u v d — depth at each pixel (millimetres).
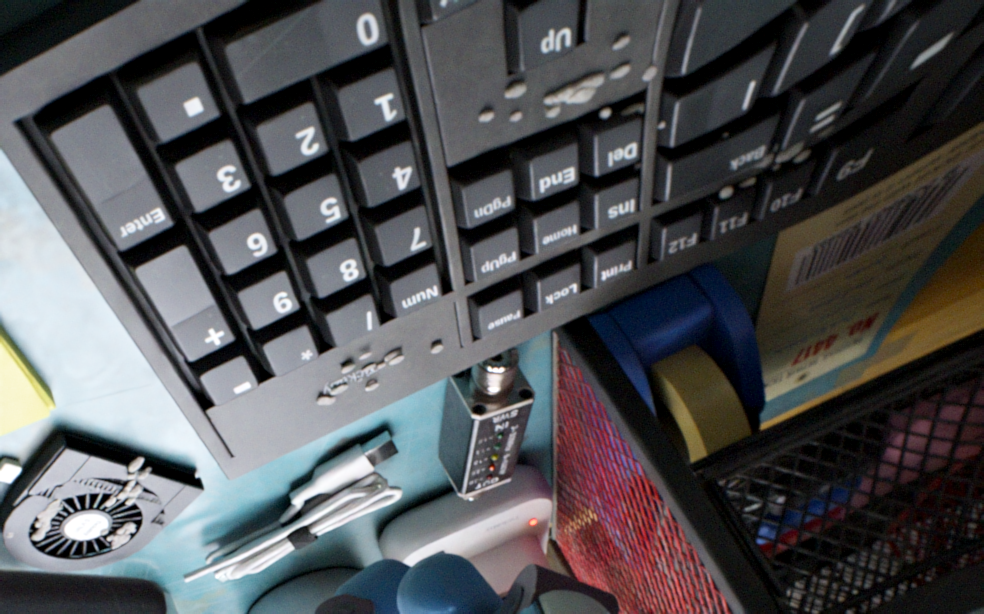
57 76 135
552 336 279
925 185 282
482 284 219
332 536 366
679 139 189
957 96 216
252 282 189
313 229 181
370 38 145
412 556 362
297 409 237
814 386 405
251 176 167
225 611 396
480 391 276
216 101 147
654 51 170
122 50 135
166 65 139
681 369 280
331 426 249
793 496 245
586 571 411
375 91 155
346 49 145
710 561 219
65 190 161
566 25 154
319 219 180
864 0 180
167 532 314
